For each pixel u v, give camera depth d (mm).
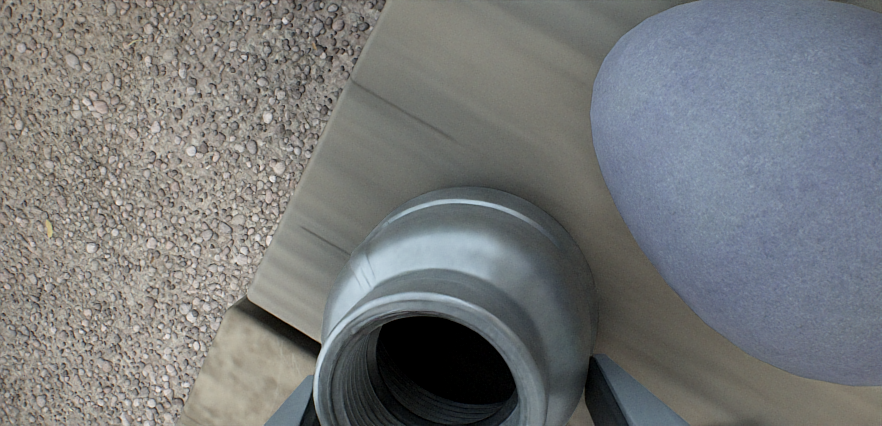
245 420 187
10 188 1062
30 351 1128
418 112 160
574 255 151
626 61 114
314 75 936
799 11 104
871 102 93
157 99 985
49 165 1037
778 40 100
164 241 1031
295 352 180
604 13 148
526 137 157
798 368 110
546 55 152
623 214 122
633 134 111
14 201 1069
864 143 92
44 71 1007
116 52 981
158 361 1083
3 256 1096
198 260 1027
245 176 986
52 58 1002
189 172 1001
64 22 986
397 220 149
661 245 113
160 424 1110
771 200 96
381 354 168
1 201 1071
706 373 161
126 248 1046
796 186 95
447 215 140
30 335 1121
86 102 1002
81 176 1036
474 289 123
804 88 96
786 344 105
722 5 110
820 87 95
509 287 131
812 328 100
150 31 960
